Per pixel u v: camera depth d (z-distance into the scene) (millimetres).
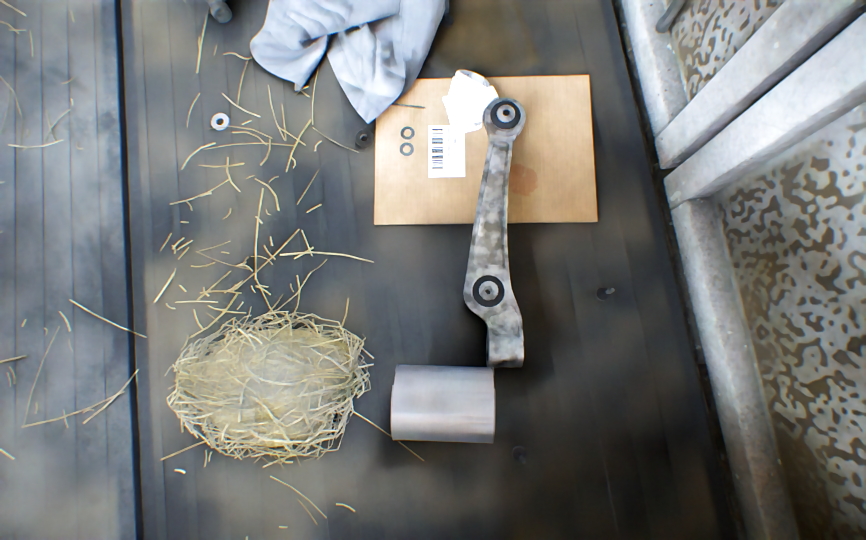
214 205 689
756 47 455
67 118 717
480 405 524
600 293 643
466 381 538
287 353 598
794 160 470
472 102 672
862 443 439
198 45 731
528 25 716
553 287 654
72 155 709
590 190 668
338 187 687
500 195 649
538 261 659
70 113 720
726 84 507
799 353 503
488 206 647
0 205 700
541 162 677
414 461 623
